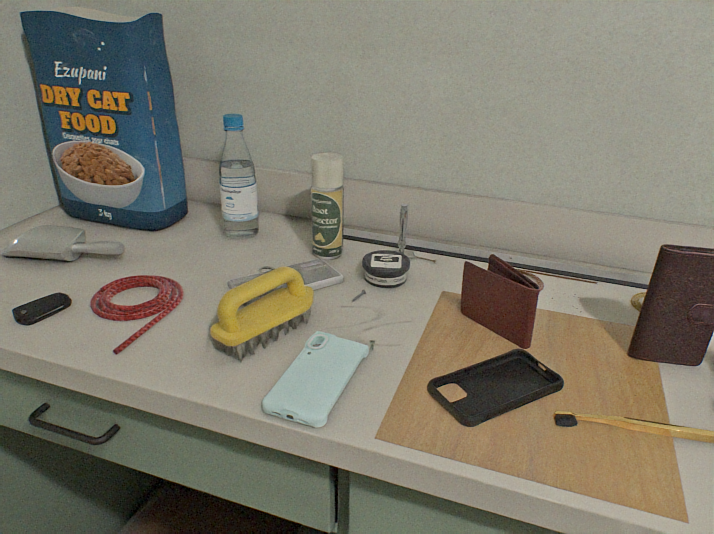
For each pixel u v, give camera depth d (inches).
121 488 58.65
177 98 44.59
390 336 30.06
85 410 30.35
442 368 27.64
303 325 30.83
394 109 39.14
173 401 25.68
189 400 25.29
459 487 22.04
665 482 21.60
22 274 35.31
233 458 27.84
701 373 27.75
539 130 36.53
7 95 40.15
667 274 26.37
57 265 36.48
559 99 35.36
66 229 38.15
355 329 30.58
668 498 20.93
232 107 43.29
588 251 37.97
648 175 35.48
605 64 33.72
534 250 39.20
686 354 28.00
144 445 29.89
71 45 36.85
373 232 42.22
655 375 27.49
